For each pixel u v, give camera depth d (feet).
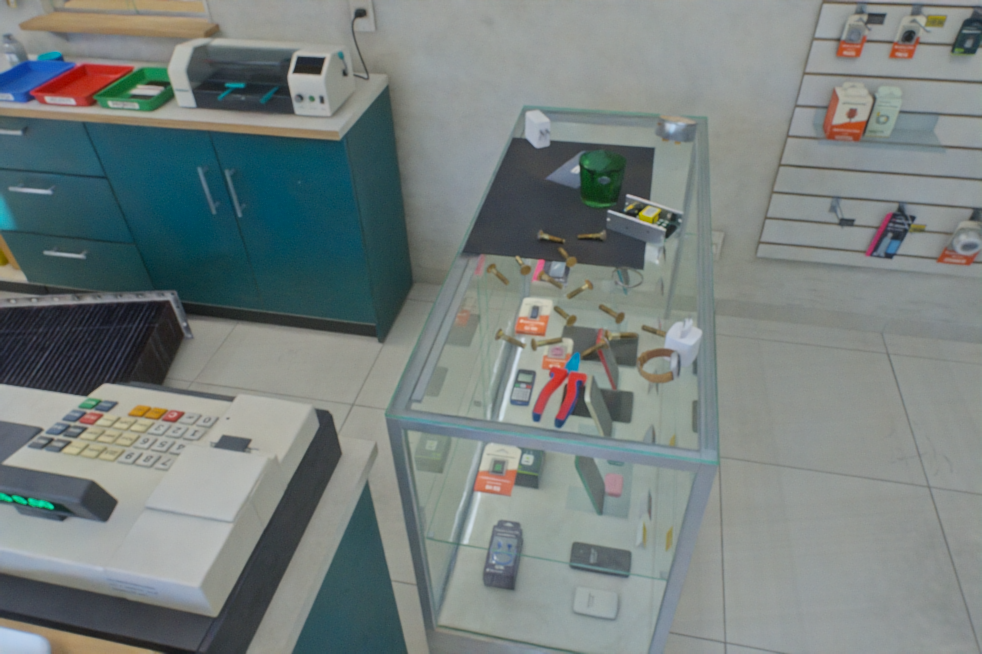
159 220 8.011
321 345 8.667
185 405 3.348
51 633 2.439
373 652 4.132
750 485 6.918
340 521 3.338
